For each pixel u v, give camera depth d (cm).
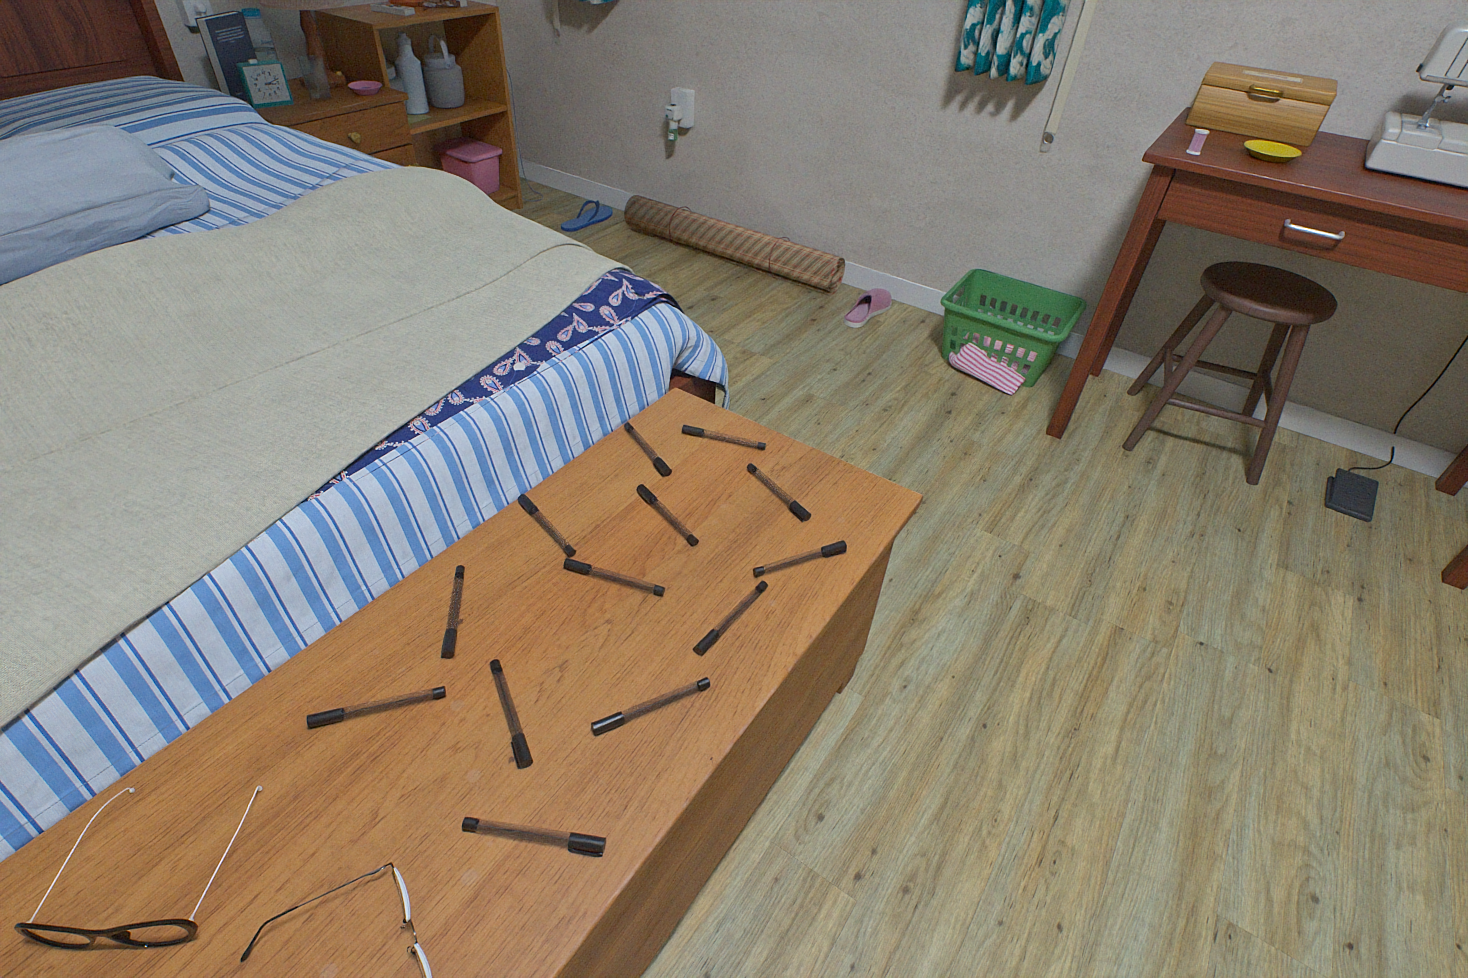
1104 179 212.6
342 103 227.8
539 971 65.3
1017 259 237.5
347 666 87.7
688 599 97.9
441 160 301.8
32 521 88.9
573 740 82.0
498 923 68.0
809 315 256.2
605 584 99.2
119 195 135.8
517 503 110.3
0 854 74.7
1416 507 193.3
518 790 77.4
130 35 210.1
